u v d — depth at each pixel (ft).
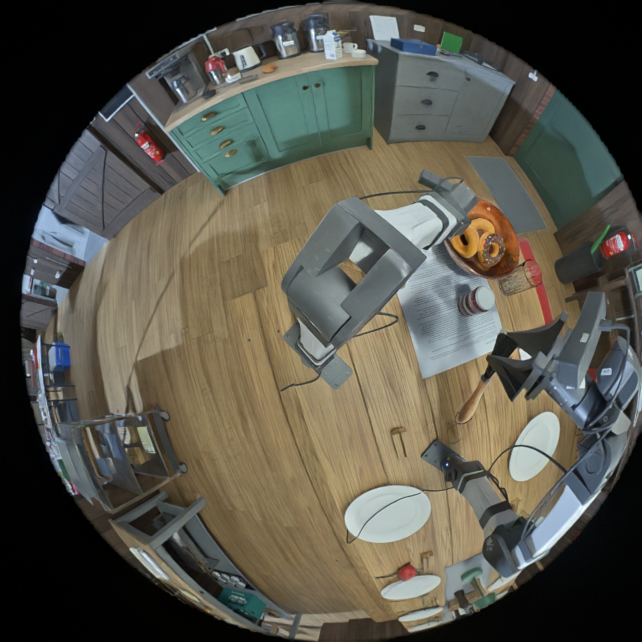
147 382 4.696
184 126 2.516
